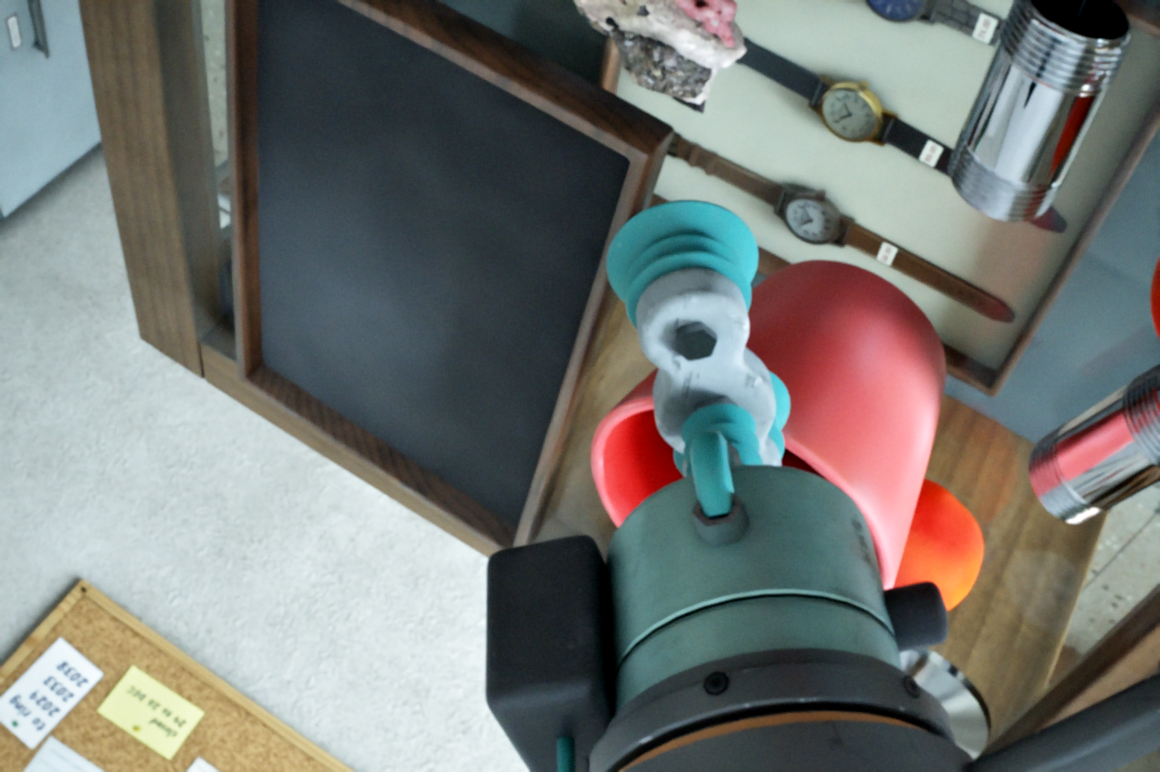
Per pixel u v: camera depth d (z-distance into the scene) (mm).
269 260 612
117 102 601
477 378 585
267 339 668
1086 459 386
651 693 196
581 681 211
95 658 1684
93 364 1995
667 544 217
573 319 518
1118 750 175
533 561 232
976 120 330
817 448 355
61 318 2040
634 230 261
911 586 219
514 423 594
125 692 1660
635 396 383
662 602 210
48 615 1722
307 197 559
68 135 2166
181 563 1809
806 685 183
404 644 1789
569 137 448
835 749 172
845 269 420
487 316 548
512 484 633
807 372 374
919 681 558
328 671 1745
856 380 379
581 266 493
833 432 361
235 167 547
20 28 1907
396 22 432
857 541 220
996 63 316
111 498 1854
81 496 1847
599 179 455
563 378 549
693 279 247
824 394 369
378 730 1704
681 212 258
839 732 174
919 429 394
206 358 738
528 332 540
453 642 1803
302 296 618
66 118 2136
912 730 178
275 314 645
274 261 610
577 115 419
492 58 428
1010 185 331
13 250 2113
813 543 212
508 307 536
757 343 384
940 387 418
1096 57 296
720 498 209
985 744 571
